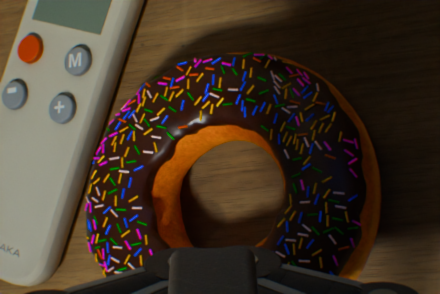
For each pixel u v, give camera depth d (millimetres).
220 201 383
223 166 385
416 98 358
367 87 366
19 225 399
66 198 394
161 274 229
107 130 376
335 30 376
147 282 227
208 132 366
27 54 409
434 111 354
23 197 401
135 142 367
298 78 348
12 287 416
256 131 352
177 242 364
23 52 410
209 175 387
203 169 388
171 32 406
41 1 414
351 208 330
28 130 406
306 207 334
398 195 354
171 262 177
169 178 372
